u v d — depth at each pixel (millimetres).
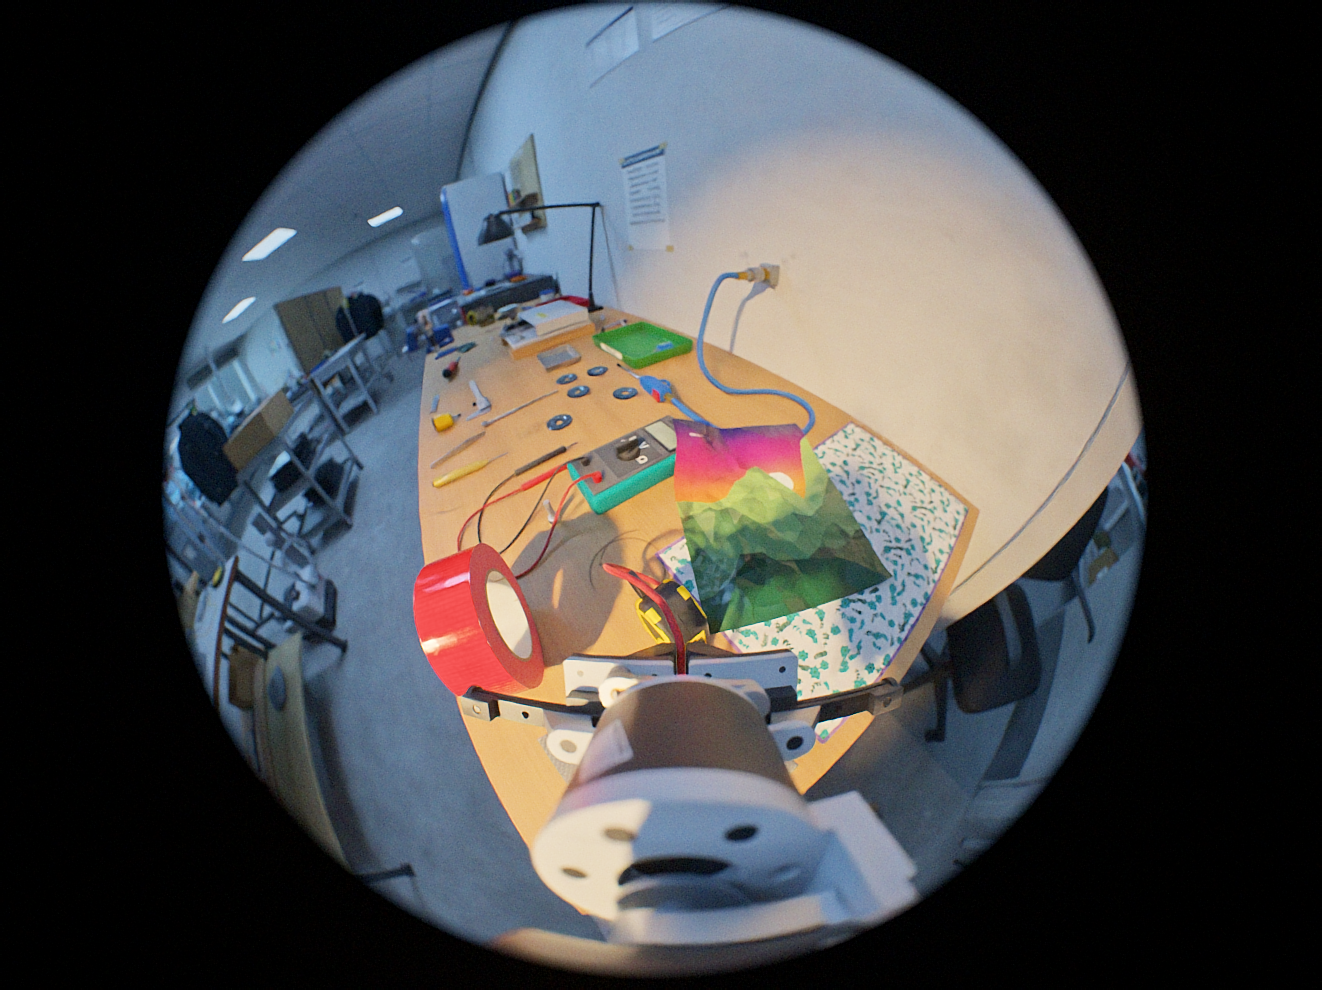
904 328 336
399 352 4219
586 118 507
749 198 407
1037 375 178
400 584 1273
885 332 367
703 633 229
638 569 321
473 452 483
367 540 1480
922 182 170
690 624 222
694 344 709
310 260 2089
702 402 525
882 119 134
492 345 880
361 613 1137
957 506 328
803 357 534
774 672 101
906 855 308
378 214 2279
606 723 66
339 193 1027
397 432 2346
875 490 364
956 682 485
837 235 334
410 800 560
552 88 462
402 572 1324
